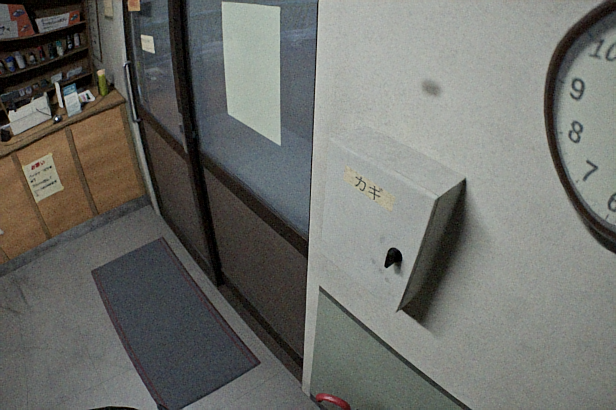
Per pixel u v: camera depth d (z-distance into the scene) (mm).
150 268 2141
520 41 327
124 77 1807
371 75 543
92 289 1956
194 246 2132
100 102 2069
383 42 495
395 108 535
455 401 689
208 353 1703
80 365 1504
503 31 340
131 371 1552
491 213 470
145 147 2169
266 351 1744
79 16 2890
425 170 492
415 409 842
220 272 2035
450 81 439
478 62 391
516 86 363
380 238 554
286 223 1142
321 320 1053
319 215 827
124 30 1669
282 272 1351
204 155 1472
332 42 574
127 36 1684
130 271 2106
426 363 727
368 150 530
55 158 1922
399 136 553
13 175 1714
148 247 2288
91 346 1624
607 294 333
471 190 485
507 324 507
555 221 384
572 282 380
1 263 1866
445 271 586
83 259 2149
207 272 2113
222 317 1894
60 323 1698
